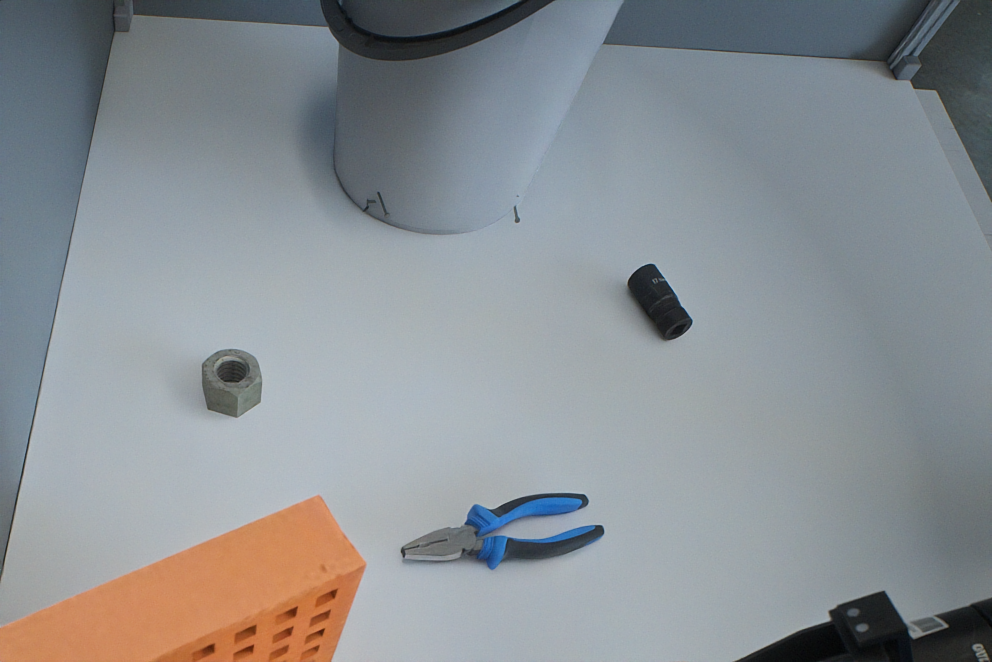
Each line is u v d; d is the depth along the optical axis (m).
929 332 0.770
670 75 0.930
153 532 0.648
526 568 0.646
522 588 0.638
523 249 0.801
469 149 0.709
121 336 0.735
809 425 0.717
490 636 0.619
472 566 0.645
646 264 0.756
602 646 0.619
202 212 0.808
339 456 0.686
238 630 0.389
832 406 0.728
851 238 0.823
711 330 0.762
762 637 0.626
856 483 0.692
